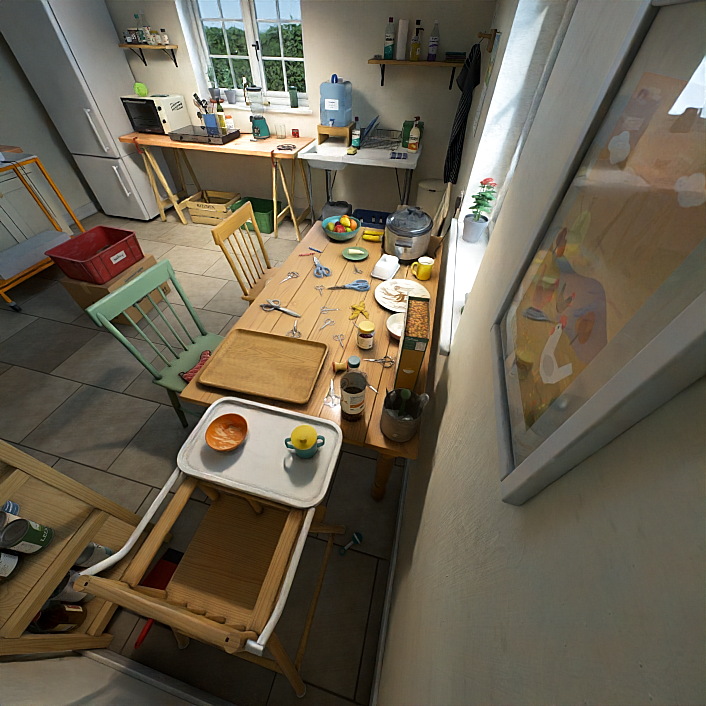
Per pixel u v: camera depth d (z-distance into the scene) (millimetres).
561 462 243
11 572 889
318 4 2457
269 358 1189
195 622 555
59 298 2643
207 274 2927
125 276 2268
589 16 410
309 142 3003
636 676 160
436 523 691
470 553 439
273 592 700
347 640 1197
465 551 461
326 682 1119
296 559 726
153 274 1381
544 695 226
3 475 749
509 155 1414
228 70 2999
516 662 270
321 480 860
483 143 1407
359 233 1930
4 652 815
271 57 2920
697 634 136
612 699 171
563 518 247
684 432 162
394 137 2964
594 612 196
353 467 1667
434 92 2655
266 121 3152
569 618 217
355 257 1711
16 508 1016
